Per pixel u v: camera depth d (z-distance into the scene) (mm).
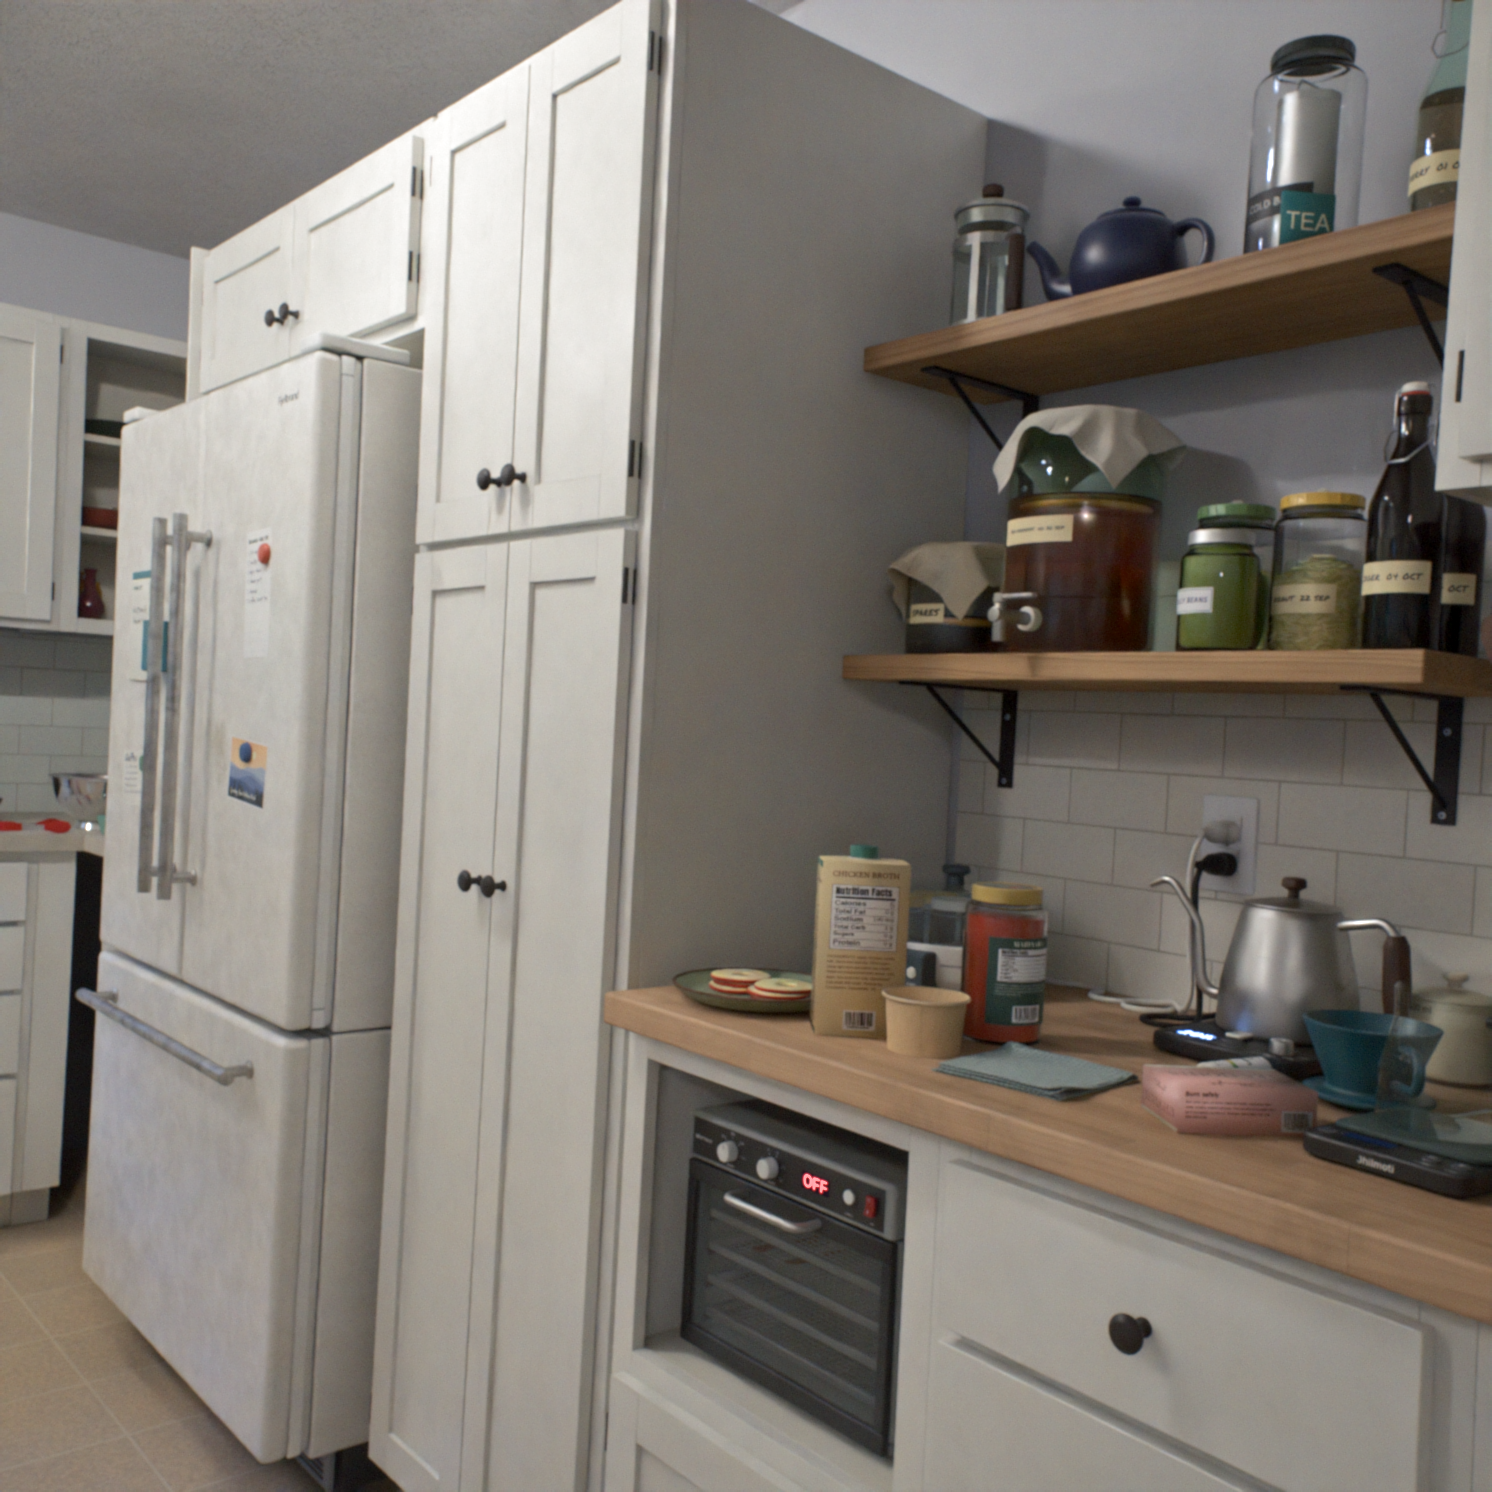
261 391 2262
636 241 1743
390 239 2268
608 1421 1701
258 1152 2186
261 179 3361
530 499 1914
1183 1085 1216
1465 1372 983
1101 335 1697
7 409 3440
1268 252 1472
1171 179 1856
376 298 2284
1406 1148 1129
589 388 1827
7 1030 3229
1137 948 1848
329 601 2139
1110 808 1885
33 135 3191
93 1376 2631
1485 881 1526
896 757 2035
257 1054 2202
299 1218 2158
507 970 1926
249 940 2240
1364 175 1662
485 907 1975
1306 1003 1485
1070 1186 1231
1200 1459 1125
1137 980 1846
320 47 2678
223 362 2785
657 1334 1753
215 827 2364
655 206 1750
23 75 2888
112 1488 2269
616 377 1768
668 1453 1612
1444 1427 993
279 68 2777
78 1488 2266
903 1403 1371
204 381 2861
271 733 2198
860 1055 1432
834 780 1959
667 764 1774
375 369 2167
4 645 3746
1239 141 1784
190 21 2612
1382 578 1401
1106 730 1893
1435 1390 998
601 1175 1772
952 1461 1297
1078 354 1783
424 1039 2113
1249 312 1585
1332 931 1504
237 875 2286
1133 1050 1528
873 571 1987
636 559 1760
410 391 2205
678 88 1736
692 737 1797
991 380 1931
